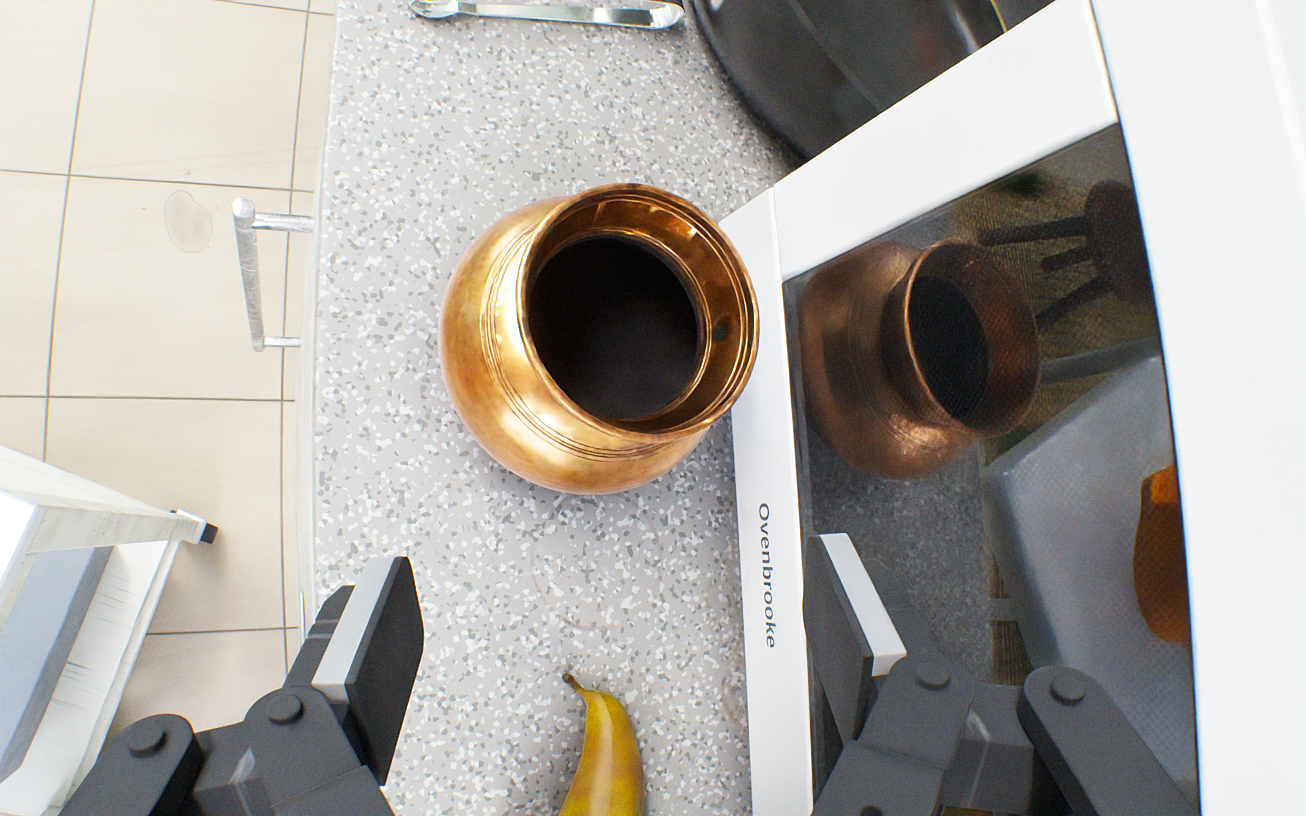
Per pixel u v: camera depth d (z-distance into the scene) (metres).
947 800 0.105
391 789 0.292
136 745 0.092
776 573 0.332
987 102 0.230
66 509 0.368
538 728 0.322
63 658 0.751
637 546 0.355
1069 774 0.088
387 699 0.123
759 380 0.347
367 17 0.335
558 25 0.378
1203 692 0.165
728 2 0.360
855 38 0.463
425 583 0.312
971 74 0.235
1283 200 0.151
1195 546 0.170
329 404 0.306
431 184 0.338
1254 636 0.156
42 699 0.722
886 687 0.104
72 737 0.762
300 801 0.081
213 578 1.043
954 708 0.099
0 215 0.977
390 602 0.129
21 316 0.975
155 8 1.107
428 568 0.313
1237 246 0.161
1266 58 0.153
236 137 1.142
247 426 1.096
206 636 1.027
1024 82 0.216
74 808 0.084
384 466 0.312
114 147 1.058
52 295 0.996
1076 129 0.201
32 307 0.983
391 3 0.341
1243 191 0.159
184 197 1.096
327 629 0.126
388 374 0.318
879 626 0.118
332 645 0.116
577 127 0.374
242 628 1.050
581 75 0.379
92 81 1.054
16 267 0.979
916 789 0.081
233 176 1.133
